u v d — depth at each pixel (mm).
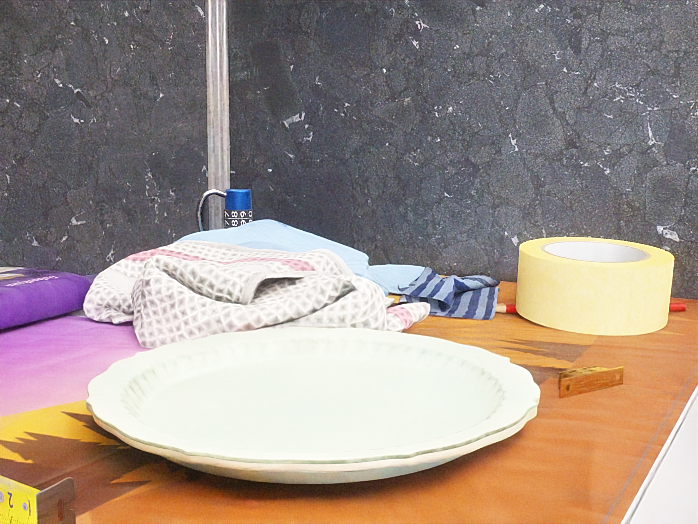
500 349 514
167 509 279
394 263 855
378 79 840
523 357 494
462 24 783
